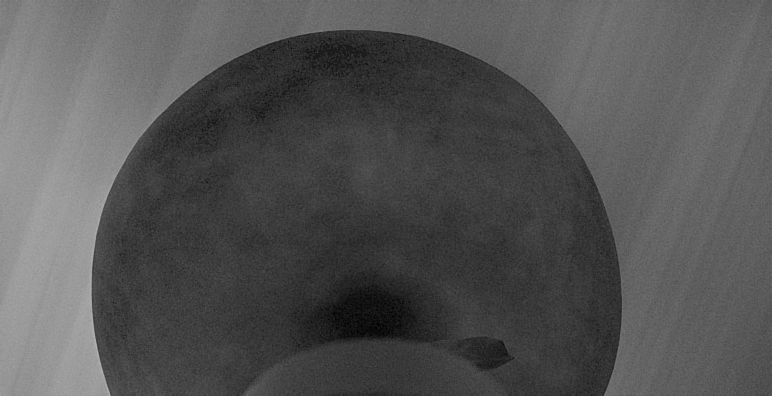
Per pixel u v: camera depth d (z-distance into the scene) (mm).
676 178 281
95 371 278
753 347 288
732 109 280
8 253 273
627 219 282
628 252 283
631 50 277
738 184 283
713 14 277
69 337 277
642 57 277
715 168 282
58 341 277
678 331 287
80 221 273
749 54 279
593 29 275
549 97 277
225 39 270
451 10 273
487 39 274
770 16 278
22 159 271
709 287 286
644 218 282
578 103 278
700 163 281
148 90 271
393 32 272
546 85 276
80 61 269
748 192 283
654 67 278
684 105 279
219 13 269
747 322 287
